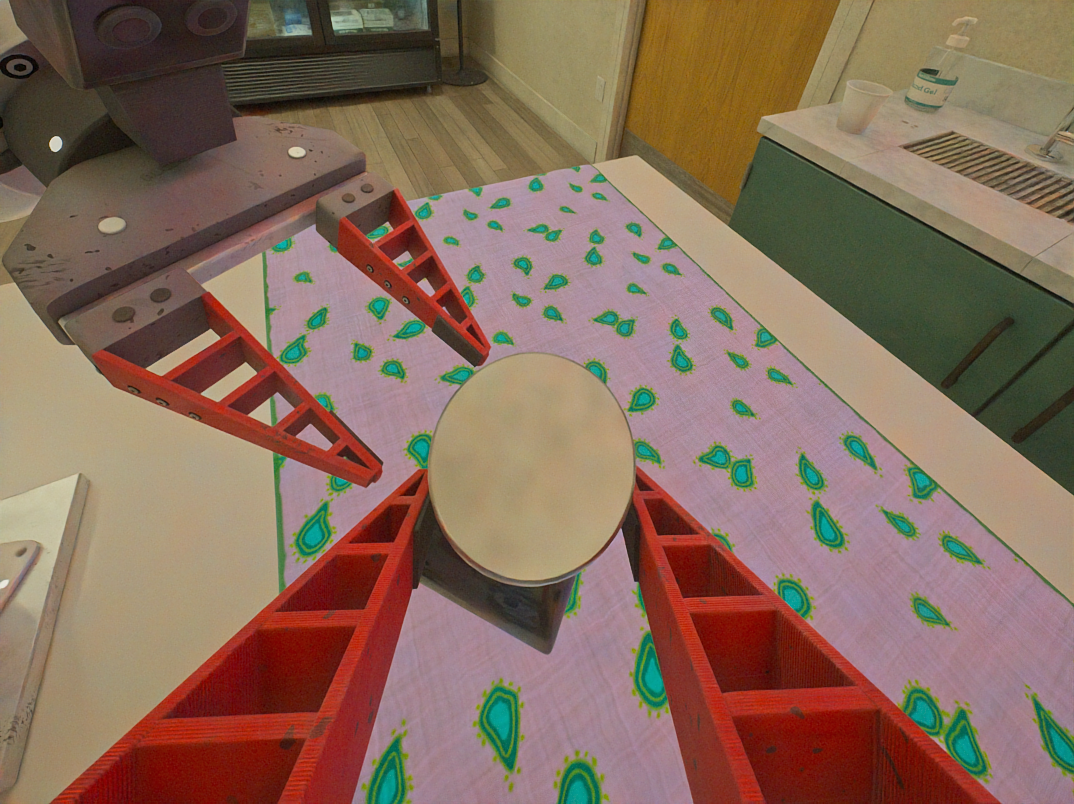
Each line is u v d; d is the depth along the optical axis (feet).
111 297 0.415
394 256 0.592
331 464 0.393
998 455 1.535
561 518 0.271
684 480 1.379
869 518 1.336
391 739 0.922
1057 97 2.954
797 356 1.802
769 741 0.176
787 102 5.003
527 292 1.952
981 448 1.550
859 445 1.518
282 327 1.702
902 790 0.169
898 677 1.062
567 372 0.324
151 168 0.477
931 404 1.675
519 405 0.307
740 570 0.248
